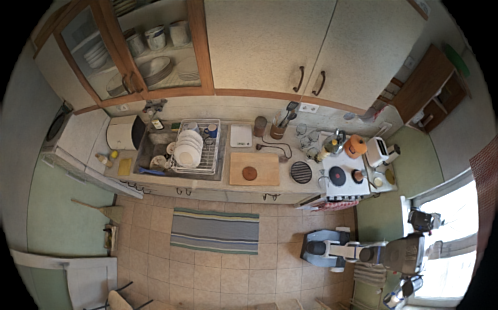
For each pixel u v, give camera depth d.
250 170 1.052
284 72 0.525
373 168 1.129
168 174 1.075
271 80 0.567
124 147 1.107
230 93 0.642
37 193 0.408
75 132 0.673
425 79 0.407
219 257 1.587
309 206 1.592
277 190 1.067
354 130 1.254
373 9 0.190
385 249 0.630
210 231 1.703
